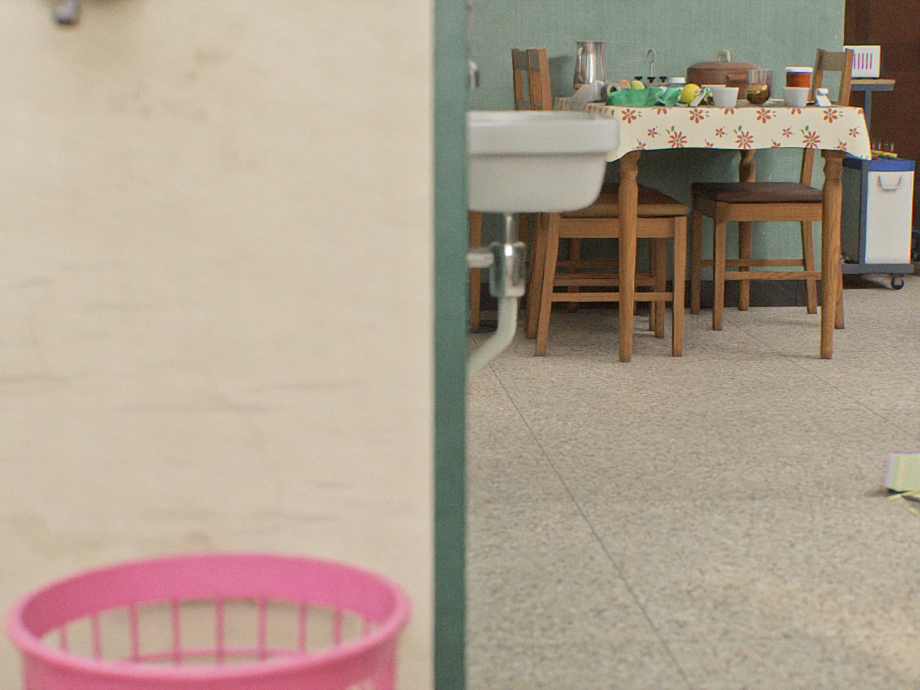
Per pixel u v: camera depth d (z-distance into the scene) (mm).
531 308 5971
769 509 3775
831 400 4948
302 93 1933
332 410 1989
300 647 1948
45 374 1954
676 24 6558
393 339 1983
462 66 1944
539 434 4503
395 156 1952
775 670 2797
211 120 1929
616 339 5978
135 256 1943
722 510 3766
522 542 3518
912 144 9210
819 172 6691
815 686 2727
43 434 1964
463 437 2007
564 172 2913
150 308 1954
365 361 1984
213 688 1604
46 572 1988
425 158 1955
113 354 1958
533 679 2754
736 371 5390
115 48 1908
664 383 5194
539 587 3225
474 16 6488
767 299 6735
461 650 2045
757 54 6602
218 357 1968
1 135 1911
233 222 1947
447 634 2040
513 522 3667
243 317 1964
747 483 4000
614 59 6558
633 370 5402
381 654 1713
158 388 1968
